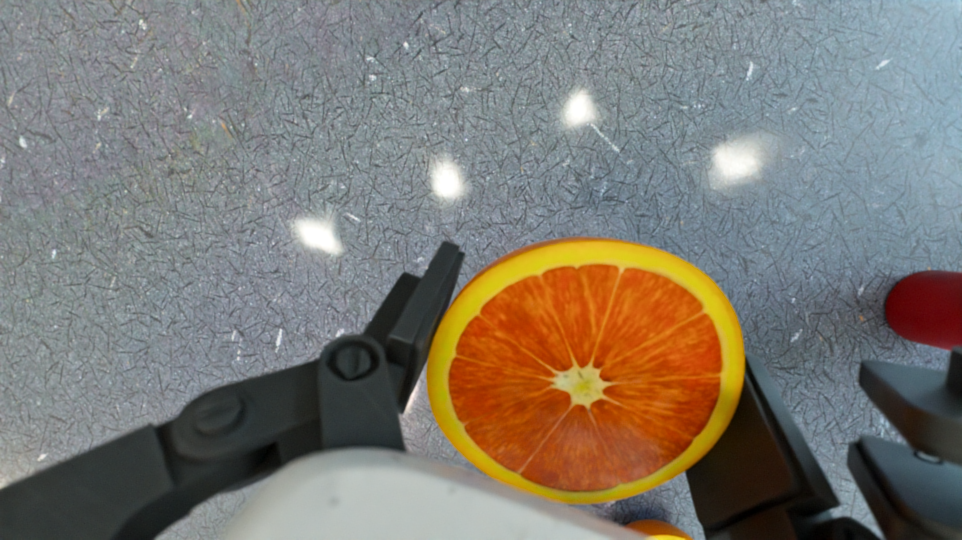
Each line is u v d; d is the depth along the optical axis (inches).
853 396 11.03
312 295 11.40
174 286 11.56
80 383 12.07
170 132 11.02
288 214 11.15
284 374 2.63
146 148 11.10
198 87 10.83
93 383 12.05
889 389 2.49
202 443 2.16
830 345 10.89
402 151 10.79
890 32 9.91
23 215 11.50
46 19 10.81
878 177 10.32
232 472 2.36
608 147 10.53
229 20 10.58
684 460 3.82
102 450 2.10
